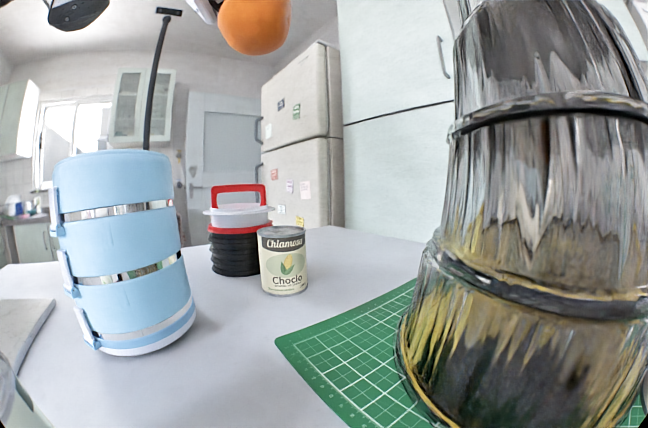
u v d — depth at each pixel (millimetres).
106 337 128
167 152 1934
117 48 1373
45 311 131
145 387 115
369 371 163
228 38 120
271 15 108
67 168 114
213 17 160
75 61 1098
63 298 191
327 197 921
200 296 301
